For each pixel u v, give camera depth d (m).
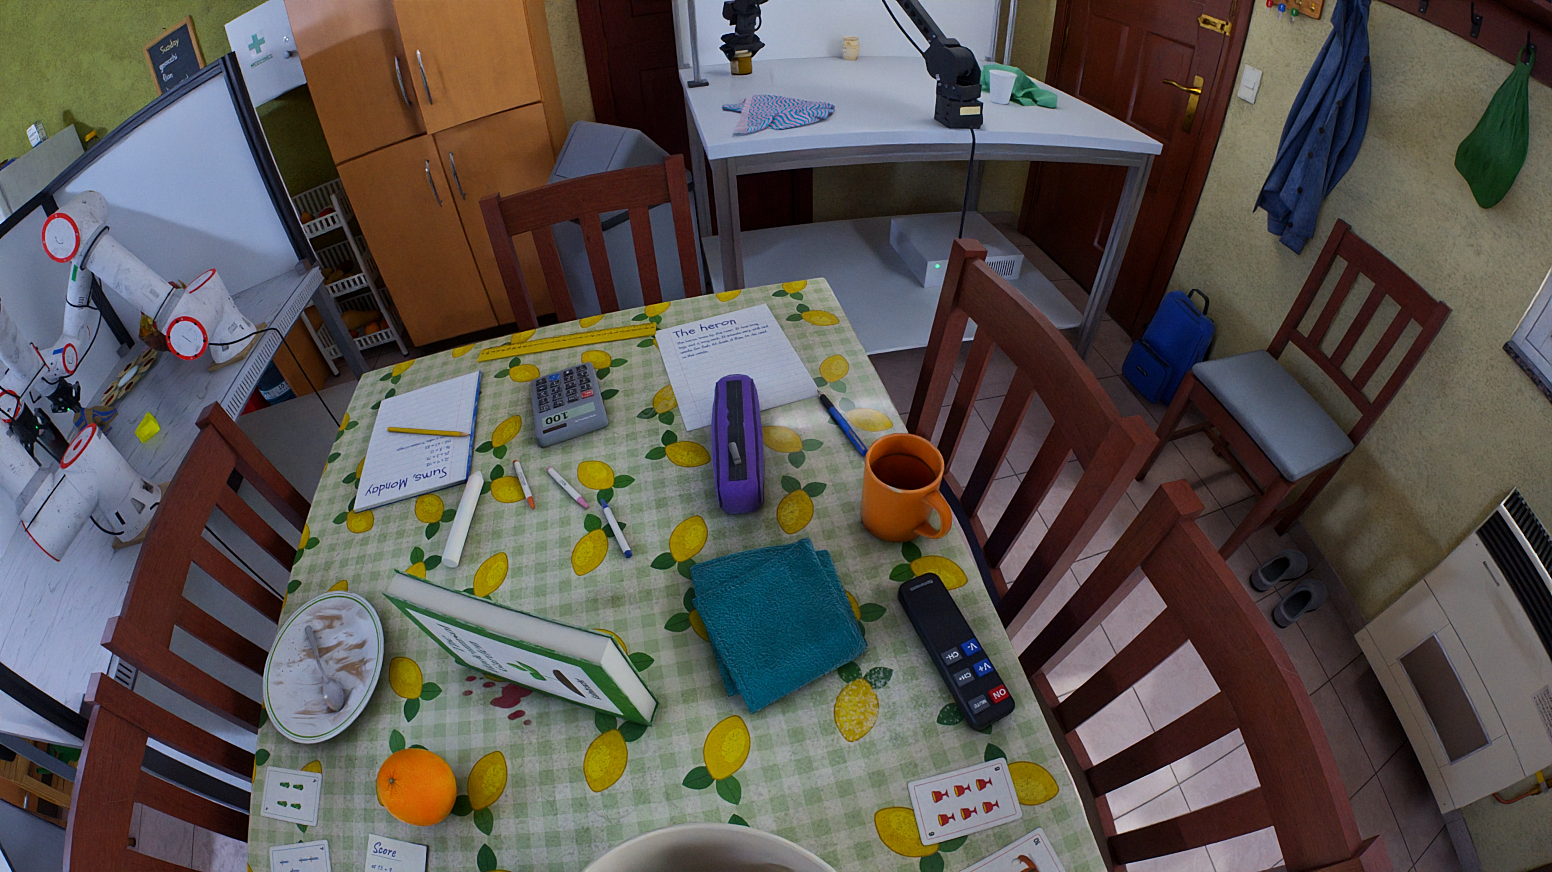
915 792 0.453
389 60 1.268
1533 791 0.464
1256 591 1.349
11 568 0.556
